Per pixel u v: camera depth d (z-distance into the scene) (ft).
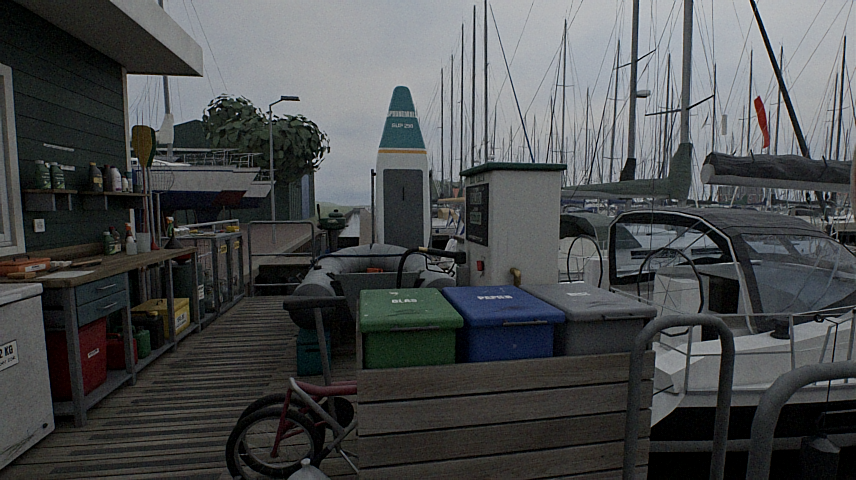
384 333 4.002
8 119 7.938
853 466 11.363
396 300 4.693
